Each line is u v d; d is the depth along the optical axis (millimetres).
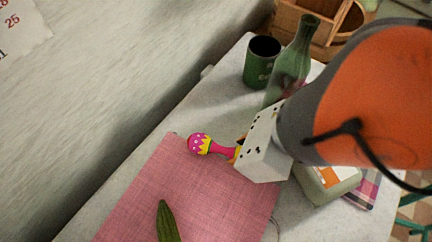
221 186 428
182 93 754
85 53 377
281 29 723
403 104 144
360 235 381
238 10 801
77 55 365
